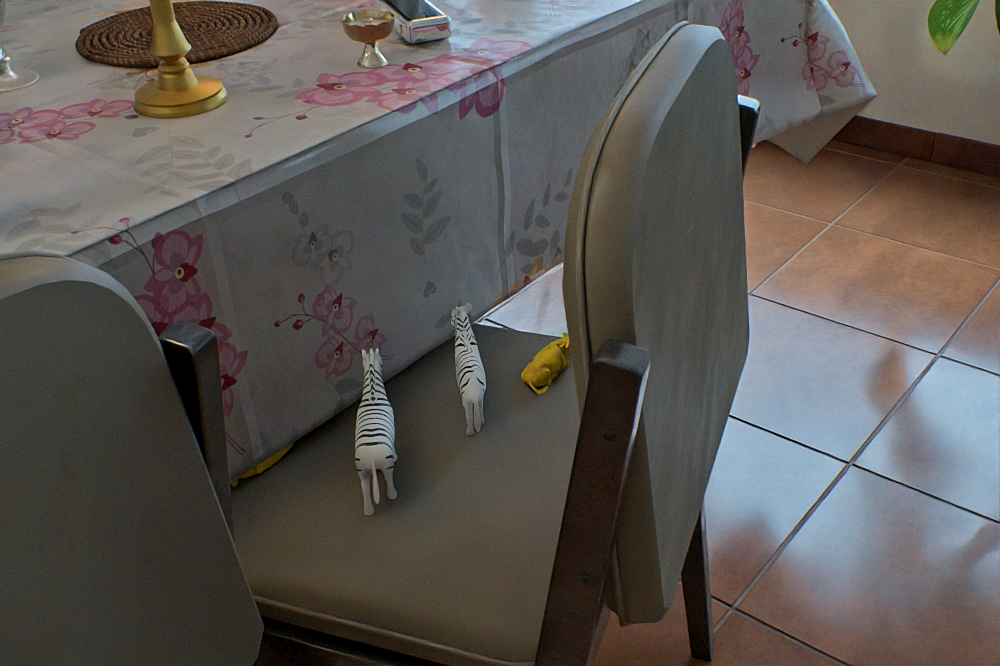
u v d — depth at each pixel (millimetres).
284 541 942
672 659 1405
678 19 1325
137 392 663
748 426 1809
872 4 2594
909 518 1609
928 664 1382
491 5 1271
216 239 869
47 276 594
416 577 900
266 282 928
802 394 1879
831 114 1710
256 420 971
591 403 677
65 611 616
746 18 1488
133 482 663
